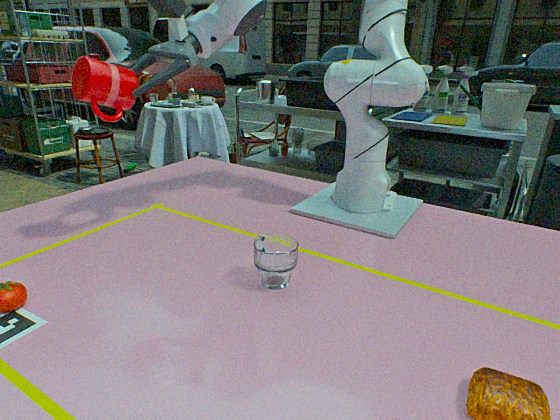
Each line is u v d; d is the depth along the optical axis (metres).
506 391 0.479
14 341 0.589
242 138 3.526
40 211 1.047
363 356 0.582
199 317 0.655
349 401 0.506
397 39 0.962
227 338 0.609
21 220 0.990
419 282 0.777
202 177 1.367
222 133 3.445
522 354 0.597
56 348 0.578
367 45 1.012
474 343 0.616
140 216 1.037
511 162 1.728
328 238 0.949
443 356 0.587
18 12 3.367
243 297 0.712
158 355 0.571
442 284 0.773
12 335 0.600
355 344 0.606
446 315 0.681
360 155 1.028
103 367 0.547
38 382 0.519
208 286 0.741
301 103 2.247
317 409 0.493
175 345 0.592
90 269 0.784
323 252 0.881
